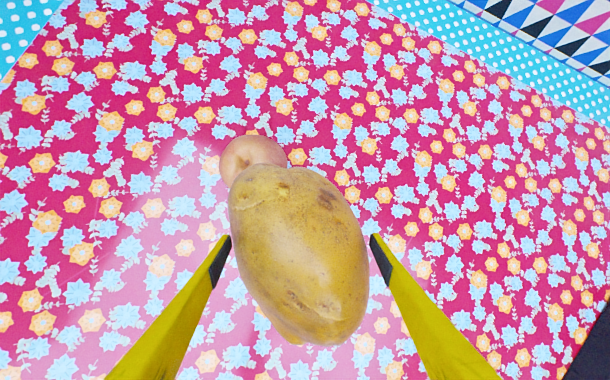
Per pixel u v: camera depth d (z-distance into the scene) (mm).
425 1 385
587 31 357
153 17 308
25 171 259
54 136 269
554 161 376
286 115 317
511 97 382
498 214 345
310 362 276
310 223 103
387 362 289
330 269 97
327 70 337
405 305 81
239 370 263
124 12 303
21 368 234
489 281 327
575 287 347
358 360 284
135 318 255
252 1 334
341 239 105
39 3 289
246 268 108
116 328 251
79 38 290
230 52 318
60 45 285
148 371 55
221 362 261
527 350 321
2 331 236
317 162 314
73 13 293
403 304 82
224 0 328
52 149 267
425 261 317
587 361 321
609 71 395
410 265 313
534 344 323
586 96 409
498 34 399
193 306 78
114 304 254
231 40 320
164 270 266
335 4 355
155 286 262
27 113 268
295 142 313
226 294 273
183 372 254
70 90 279
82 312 248
